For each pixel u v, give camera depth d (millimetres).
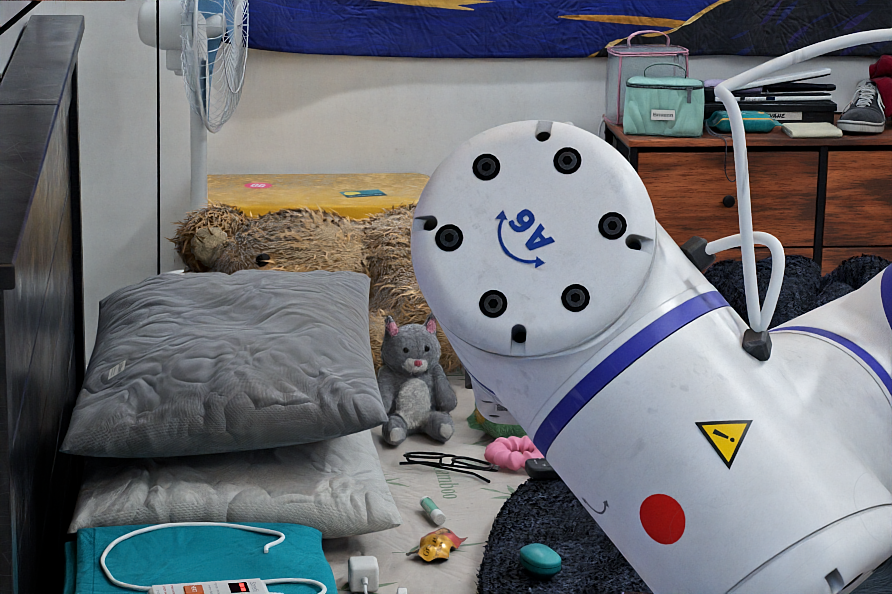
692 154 4812
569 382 898
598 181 900
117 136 4967
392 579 2672
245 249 3460
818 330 970
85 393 2756
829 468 884
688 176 4823
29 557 2586
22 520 2483
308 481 2722
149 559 2538
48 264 3030
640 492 888
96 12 4892
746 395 889
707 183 4832
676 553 885
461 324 897
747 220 900
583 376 895
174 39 4331
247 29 4487
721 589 875
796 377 918
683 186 4827
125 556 2543
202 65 4194
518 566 2647
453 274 899
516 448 3093
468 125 5052
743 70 5094
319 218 3502
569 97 5063
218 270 3480
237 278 3028
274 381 2698
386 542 2790
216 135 4992
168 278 3052
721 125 4851
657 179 4817
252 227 3503
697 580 881
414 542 2796
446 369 3338
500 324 892
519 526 2778
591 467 901
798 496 872
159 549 2557
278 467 2738
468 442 3178
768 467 876
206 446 2683
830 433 901
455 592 2638
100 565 2525
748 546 869
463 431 3220
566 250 895
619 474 892
